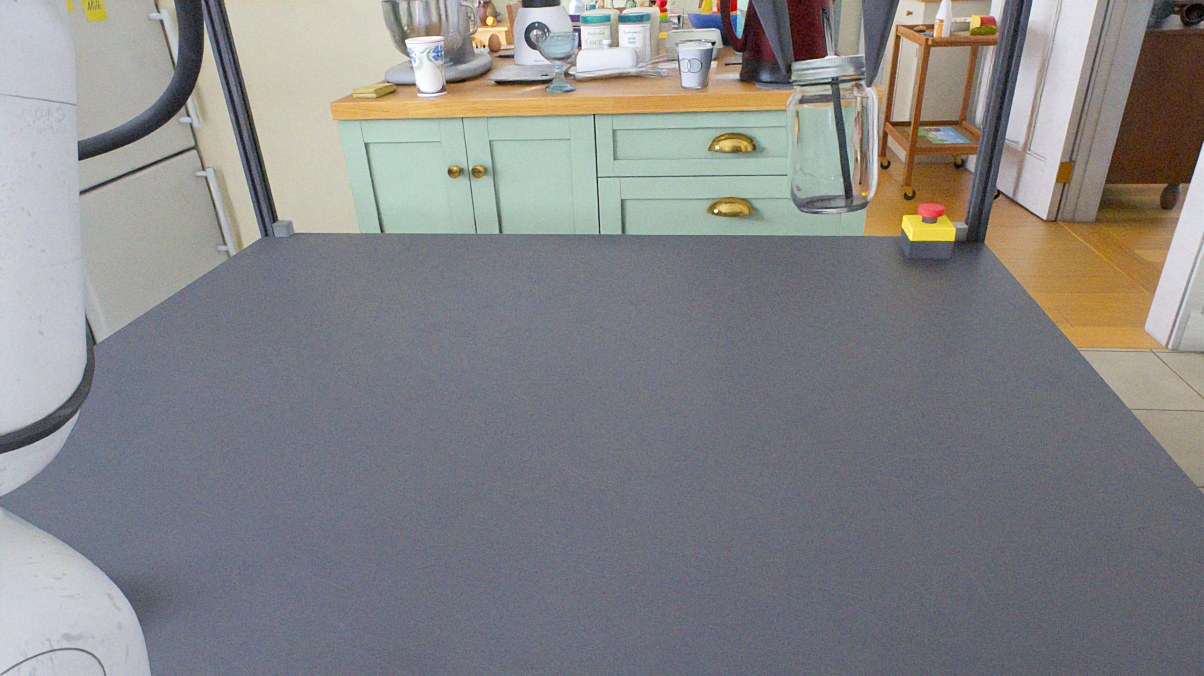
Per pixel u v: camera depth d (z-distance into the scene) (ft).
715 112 5.305
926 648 1.872
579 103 5.335
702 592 2.068
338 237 4.864
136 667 0.909
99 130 6.691
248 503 2.505
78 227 0.817
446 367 3.264
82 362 0.841
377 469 2.637
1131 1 9.620
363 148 5.768
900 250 4.203
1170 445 6.264
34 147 0.725
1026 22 3.731
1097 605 1.964
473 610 2.051
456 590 2.118
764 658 1.869
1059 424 2.678
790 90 5.128
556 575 2.150
